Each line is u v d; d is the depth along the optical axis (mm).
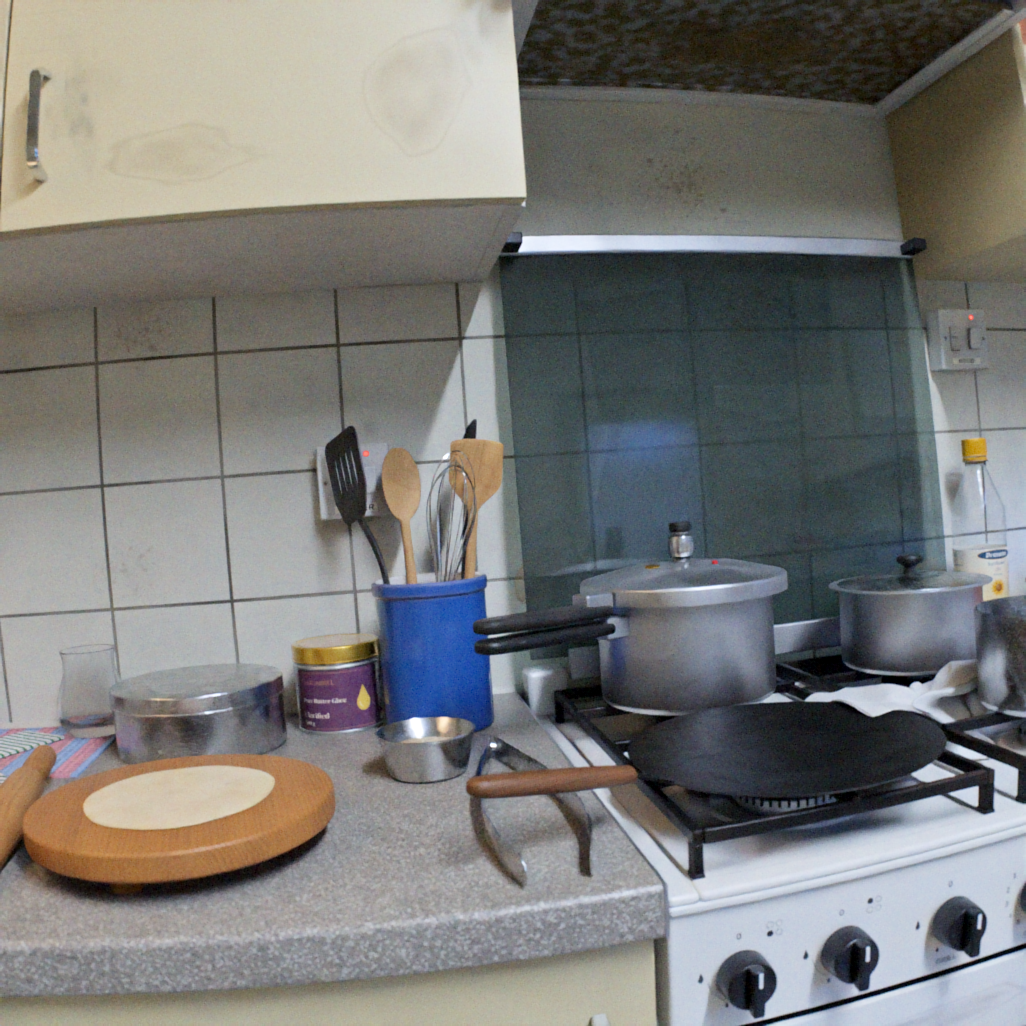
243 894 548
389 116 777
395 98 778
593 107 1140
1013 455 1250
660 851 629
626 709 904
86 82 730
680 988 555
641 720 1028
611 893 530
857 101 1161
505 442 1121
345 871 585
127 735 851
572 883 547
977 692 837
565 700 999
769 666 904
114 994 476
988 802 627
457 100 788
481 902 528
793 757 700
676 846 651
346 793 754
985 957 613
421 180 782
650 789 682
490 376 1118
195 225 778
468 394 1113
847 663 1002
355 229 847
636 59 1033
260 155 758
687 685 867
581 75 1073
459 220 848
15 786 656
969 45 963
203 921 508
